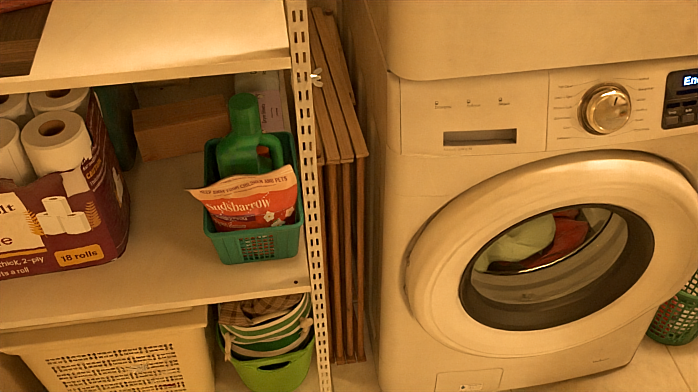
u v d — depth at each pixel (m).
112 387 1.614
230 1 1.044
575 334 1.548
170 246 1.373
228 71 0.940
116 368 1.553
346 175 1.372
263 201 1.260
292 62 0.945
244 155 1.273
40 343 1.387
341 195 1.781
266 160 1.366
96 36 0.980
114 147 1.437
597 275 1.529
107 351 1.495
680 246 1.360
